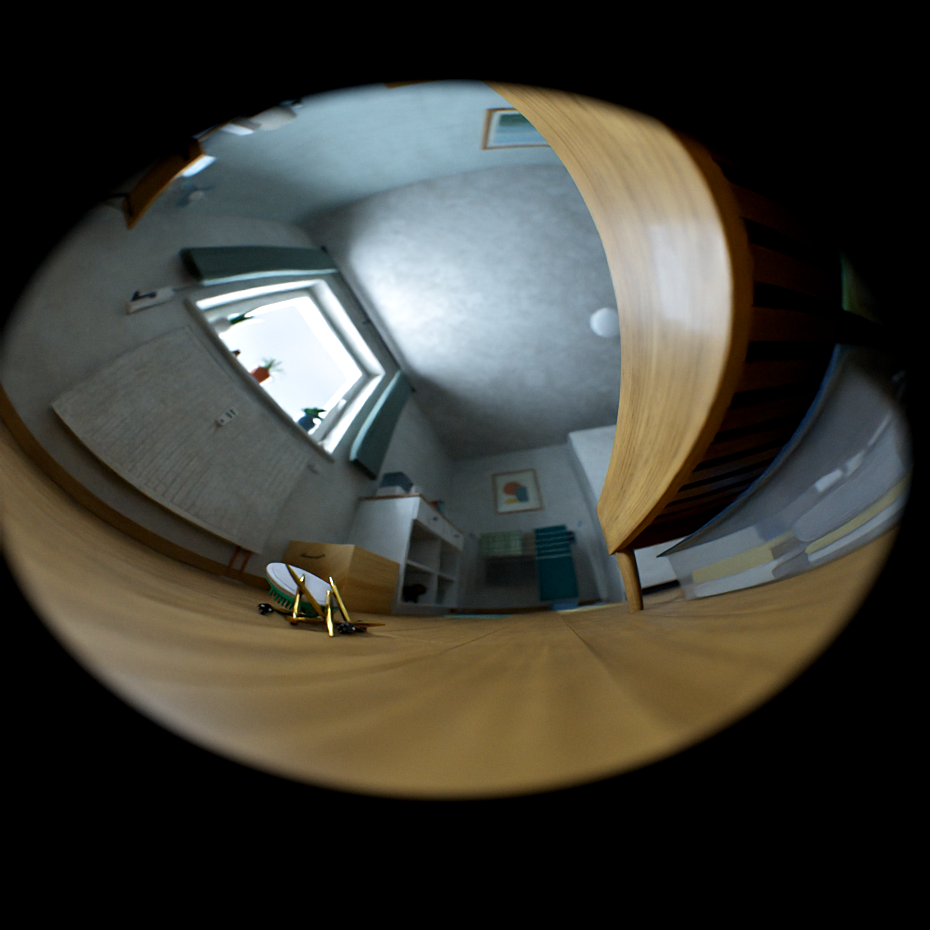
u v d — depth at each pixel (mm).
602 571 1763
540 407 2780
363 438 1473
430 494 2551
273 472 876
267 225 829
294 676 51
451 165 661
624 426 369
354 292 1803
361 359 2145
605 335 1935
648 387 254
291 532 941
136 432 389
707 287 88
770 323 103
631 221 101
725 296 77
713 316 101
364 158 408
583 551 1905
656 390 237
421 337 2185
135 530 339
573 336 2040
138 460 384
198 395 610
